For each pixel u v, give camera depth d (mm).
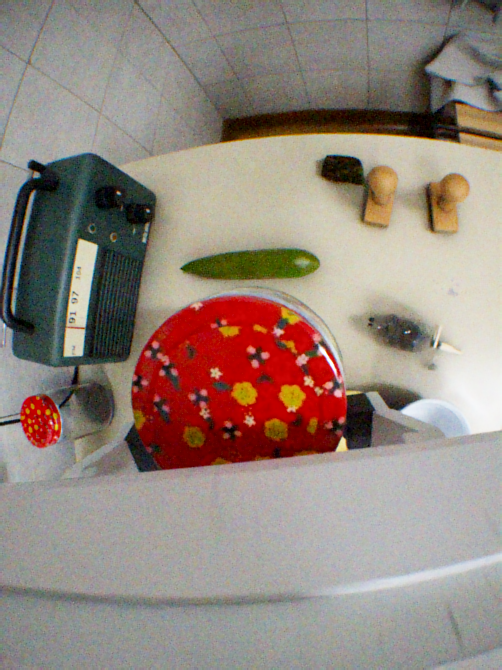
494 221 286
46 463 519
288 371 95
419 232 317
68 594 53
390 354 360
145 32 415
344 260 349
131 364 456
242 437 106
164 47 495
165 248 403
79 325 331
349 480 69
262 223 363
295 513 64
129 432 120
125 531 65
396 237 326
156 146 625
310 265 336
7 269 254
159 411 105
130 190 325
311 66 602
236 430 105
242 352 95
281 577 52
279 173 341
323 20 417
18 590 54
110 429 493
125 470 117
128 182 316
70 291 302
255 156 343
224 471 78
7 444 434
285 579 52
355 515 61
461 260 311
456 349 337
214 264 359
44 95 306
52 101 326
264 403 100
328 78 647
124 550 61
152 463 122
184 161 366
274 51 549
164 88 568
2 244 357
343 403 95
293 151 329
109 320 374
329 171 310
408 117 760
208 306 89
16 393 442
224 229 377
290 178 340
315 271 361
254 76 664
